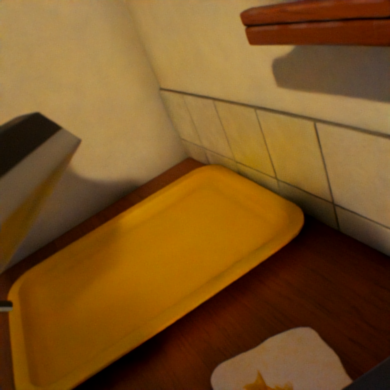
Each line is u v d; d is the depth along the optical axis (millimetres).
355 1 173
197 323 419
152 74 700
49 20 595
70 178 691
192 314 432
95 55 645
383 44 174
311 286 402
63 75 632
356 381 75
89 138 685
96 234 613
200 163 731
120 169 729
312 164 424
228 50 454
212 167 652
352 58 304
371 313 349
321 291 392
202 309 433
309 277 413
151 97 713
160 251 544
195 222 570
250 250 477
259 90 446
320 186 434
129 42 664
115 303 488
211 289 422
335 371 308
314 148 405
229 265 469
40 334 491
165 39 583
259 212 530
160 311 448
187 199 632
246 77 454
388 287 364
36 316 525
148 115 721
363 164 352
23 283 578
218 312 421
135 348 421
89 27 626
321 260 426
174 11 510
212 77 525
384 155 322
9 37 576
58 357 445
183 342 404
